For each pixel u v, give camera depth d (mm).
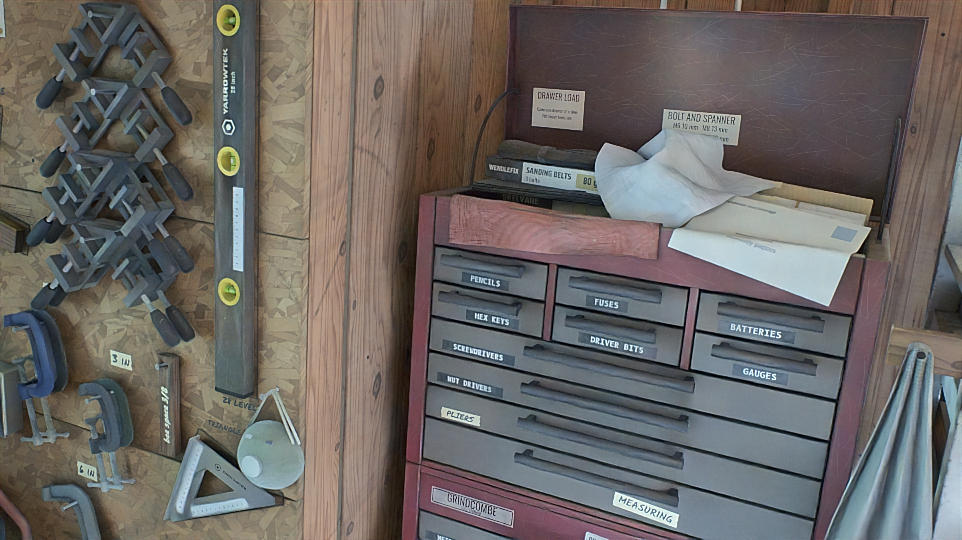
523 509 1288
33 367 1428
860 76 1261
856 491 873
